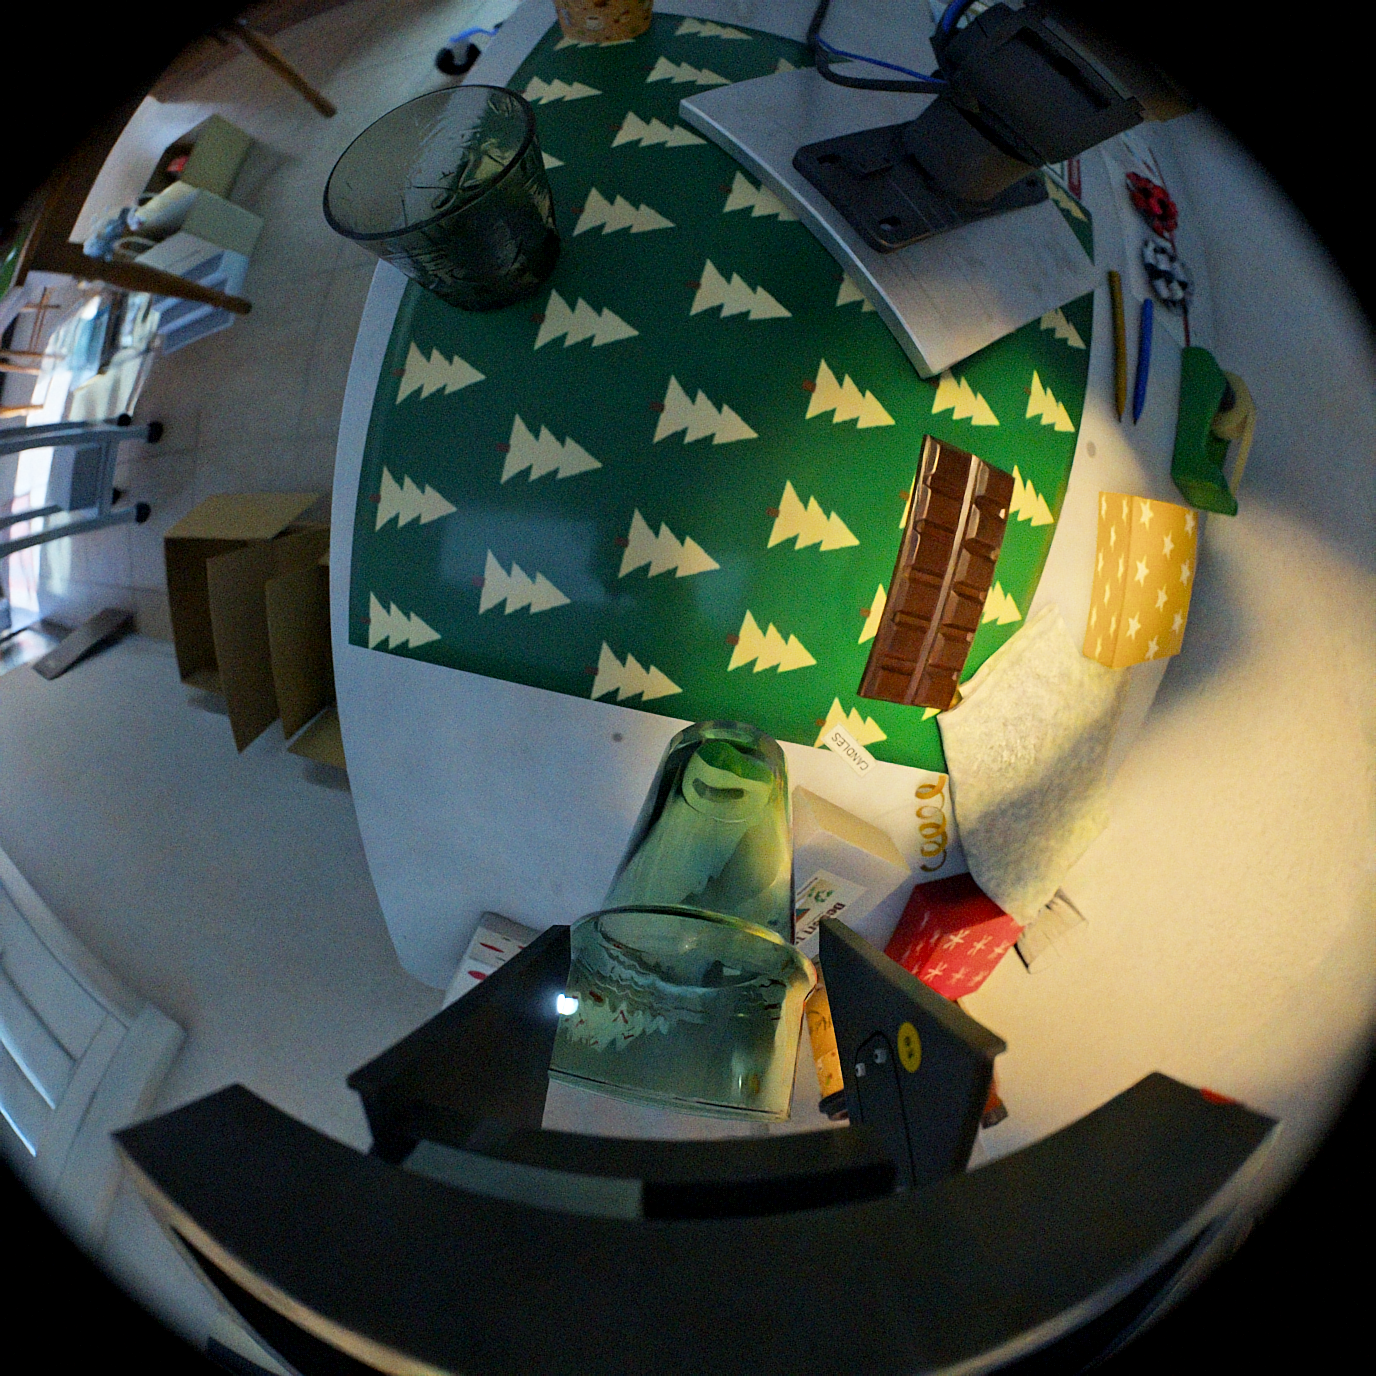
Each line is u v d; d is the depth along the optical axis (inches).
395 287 5.88
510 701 9.91
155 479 27.87
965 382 7.01
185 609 26.40
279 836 21.39
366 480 7.67
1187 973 6.29
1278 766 4.86
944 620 9.13
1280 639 5.02
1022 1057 12.01
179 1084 6.40
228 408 26.73
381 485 7.75
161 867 14.88
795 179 4.71
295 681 25.21
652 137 4.57
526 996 2.81
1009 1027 13.65
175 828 17.67
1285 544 4.30
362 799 11.04
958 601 8.82
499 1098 2.03
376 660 9.37
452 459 7.68
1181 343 4.91
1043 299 5.28
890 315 6.20
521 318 6.55
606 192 5.30
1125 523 7.17
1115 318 5.25
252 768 25.45
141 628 35.30
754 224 5.70
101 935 8.96
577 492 8.12
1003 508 7.99
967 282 5.45
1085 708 9.07
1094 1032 9.14
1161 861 9.31
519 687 9.78
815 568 8.86
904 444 7.72
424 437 7.43
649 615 9.20
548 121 4.14
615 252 6.01
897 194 4.40
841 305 6.48
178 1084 6.36
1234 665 7.19
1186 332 4.60
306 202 17.38
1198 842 7.81
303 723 26.77
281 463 30.44
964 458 7.47
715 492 8.20
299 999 13.44
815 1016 11.63
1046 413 7.08
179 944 12.02
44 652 22.51
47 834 10.02
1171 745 9.97
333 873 20.78
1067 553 8.59
